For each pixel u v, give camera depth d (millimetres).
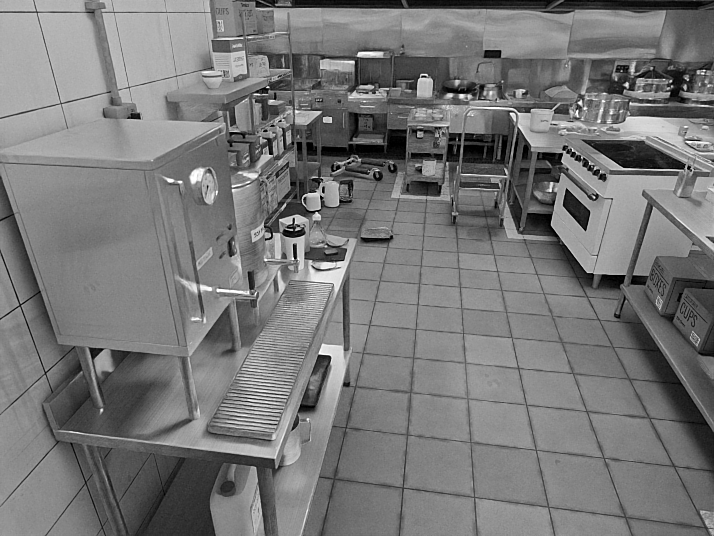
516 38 6786
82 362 1237
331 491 2079
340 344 3000
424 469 2183
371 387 2658
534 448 2292
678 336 2685
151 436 1225
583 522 1960
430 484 2113
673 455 2261
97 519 1475
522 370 2793
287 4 6111
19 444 1159
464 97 6495
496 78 6949
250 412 1269
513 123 5229
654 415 2486
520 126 4913
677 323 2753
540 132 4651
